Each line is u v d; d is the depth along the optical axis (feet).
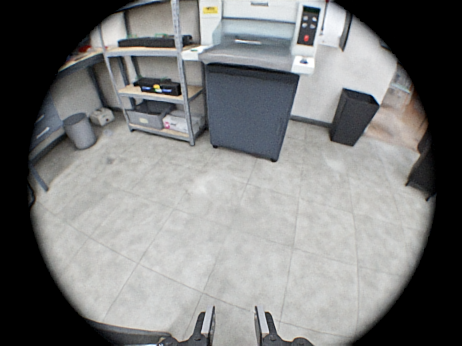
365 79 5.790
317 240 3.957
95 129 7.030
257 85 4.234
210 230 4.074
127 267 3.408
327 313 2.925
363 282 3.280
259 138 5.254
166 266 3.480
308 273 3.451
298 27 3.355
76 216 4.143
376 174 5.569
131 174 5.241
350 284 3.270
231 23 3.789
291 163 5.793
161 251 3.691
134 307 2.914
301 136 6.950
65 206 4.326
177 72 5.878
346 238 3.987
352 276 3.379
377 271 3.417
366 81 5.821
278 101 4.334
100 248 3.634
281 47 4.490
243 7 3.475
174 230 4.043
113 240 3.789
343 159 6.044
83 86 6.655
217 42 4.091
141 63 6.022
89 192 4.702
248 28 3.764
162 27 4.930
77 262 3.361
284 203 4.665
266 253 3.739
